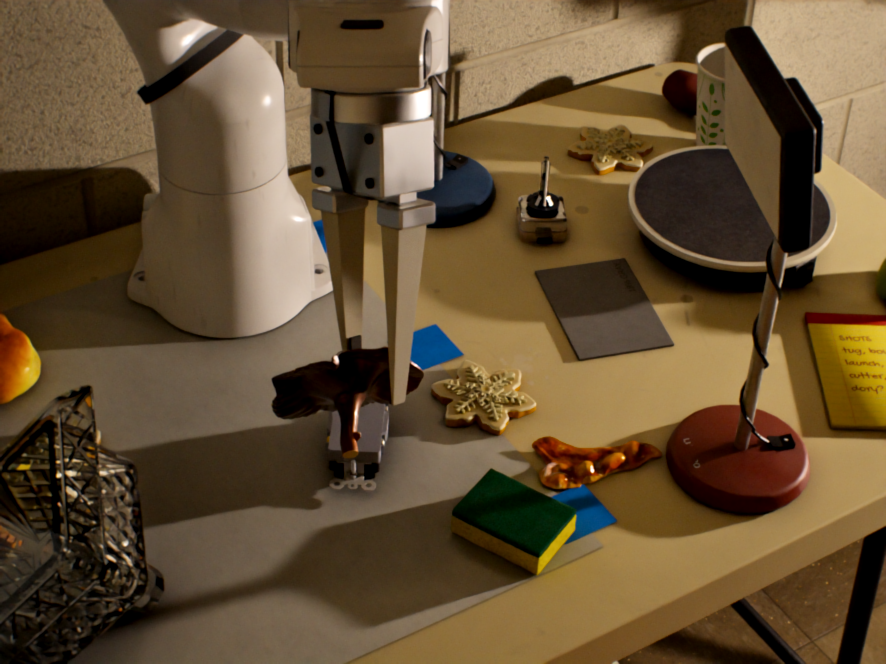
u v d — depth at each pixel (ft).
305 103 5.142
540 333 4.647
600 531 4.053
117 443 4.210
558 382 4.485
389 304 2.925
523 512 3.978
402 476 4.167
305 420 4.313
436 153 5.042
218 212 4.333
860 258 5.004
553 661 3.746
